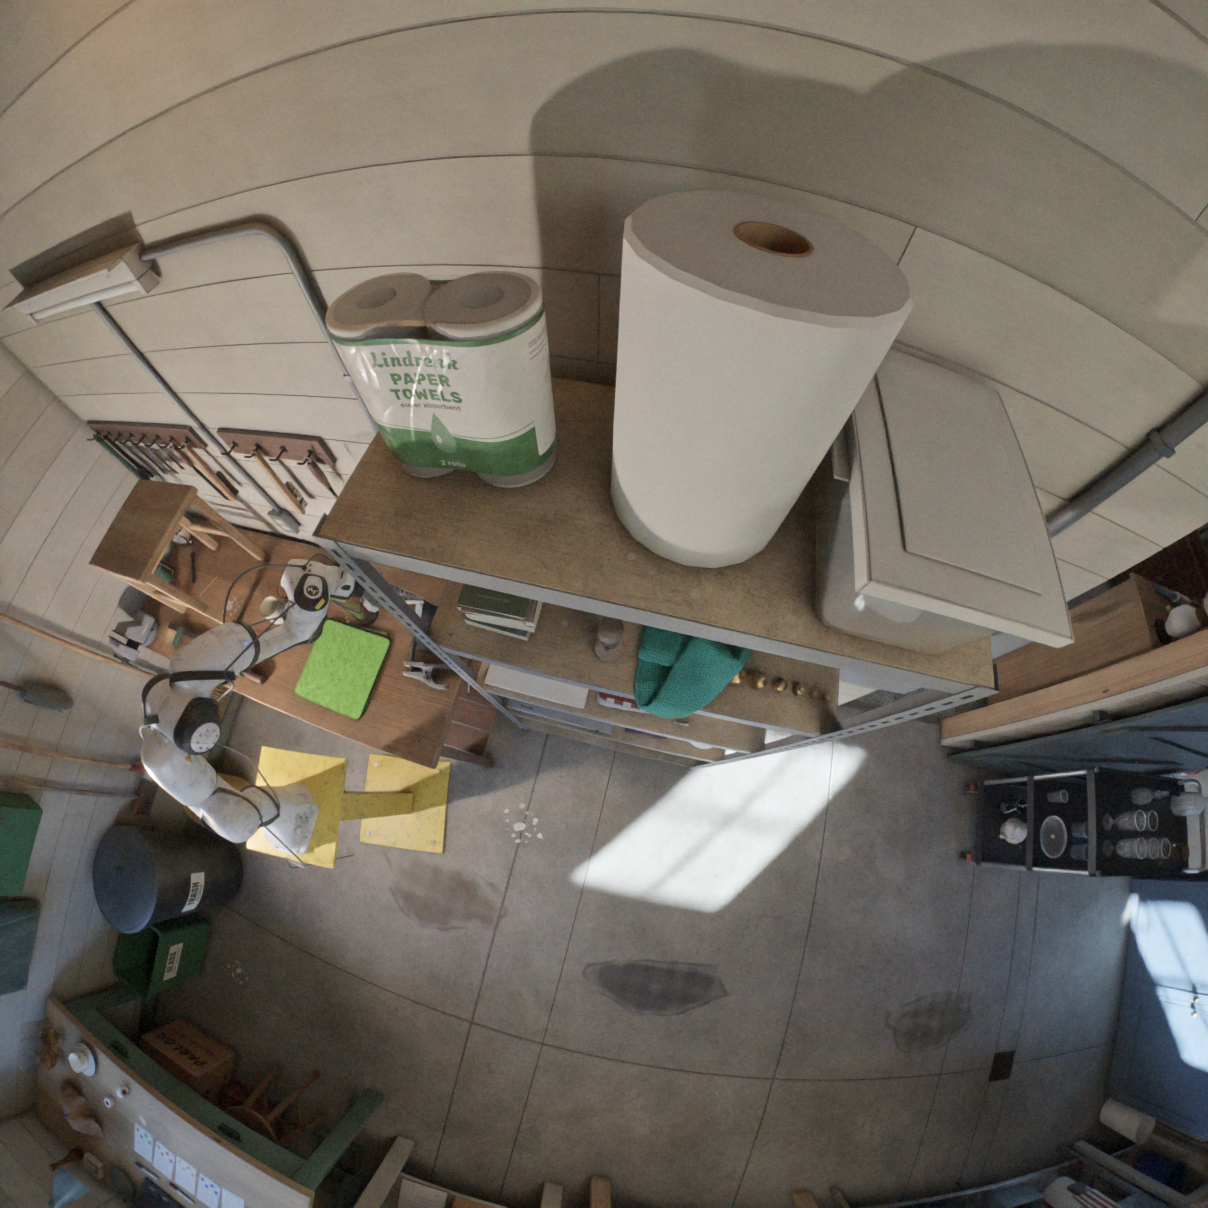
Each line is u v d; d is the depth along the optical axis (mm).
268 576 1489
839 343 224
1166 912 1301
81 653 1200
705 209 269
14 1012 689
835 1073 1428
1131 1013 1203
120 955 1252
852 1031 1515
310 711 1290
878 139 262
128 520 1073
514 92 296
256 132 323
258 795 953
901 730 2133
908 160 267
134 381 809
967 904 1727
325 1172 852
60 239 416
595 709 1265
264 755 1217
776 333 223
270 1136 957
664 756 2011
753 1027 1563
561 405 597
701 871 1882
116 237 435
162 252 458
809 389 257
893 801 1982
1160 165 148
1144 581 1237
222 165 356
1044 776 1464
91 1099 687
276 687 1318
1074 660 1530
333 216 437
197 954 1535
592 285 494
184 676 666
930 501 338
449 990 1637
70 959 1016
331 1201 969
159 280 528
